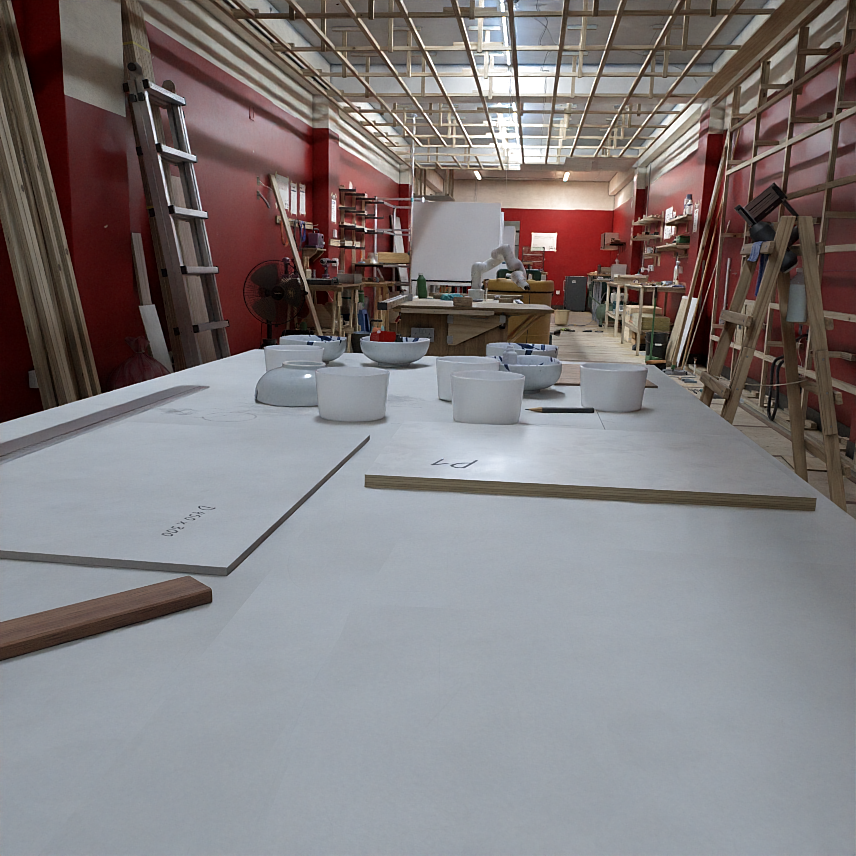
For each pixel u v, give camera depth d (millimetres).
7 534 598
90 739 357
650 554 574
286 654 426
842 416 4977
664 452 900
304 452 881
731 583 524
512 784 304
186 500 694
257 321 7569
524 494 759
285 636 446
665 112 9136
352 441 942
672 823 285
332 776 306
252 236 7323
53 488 719
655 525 660
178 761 333
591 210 20105
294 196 8532
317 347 1442
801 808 295
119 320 4655
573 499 750
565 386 1478
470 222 10129
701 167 8856
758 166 7152
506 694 368
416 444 907
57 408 1131
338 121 9491
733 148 8101
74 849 282
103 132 4388
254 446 903
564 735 337
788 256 3210
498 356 1446
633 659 404
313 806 289
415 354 1672
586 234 20223
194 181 5096
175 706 374
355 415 1087
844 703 369
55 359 3602
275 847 268
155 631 462
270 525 634
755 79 7406
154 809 304
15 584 523
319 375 1092
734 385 3070
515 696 366
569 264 20404
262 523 638
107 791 313
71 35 4050
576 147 11904
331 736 332
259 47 7106
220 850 275
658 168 13038
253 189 7289
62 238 3815
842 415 4978
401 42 8048
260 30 6664
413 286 10367
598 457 867
